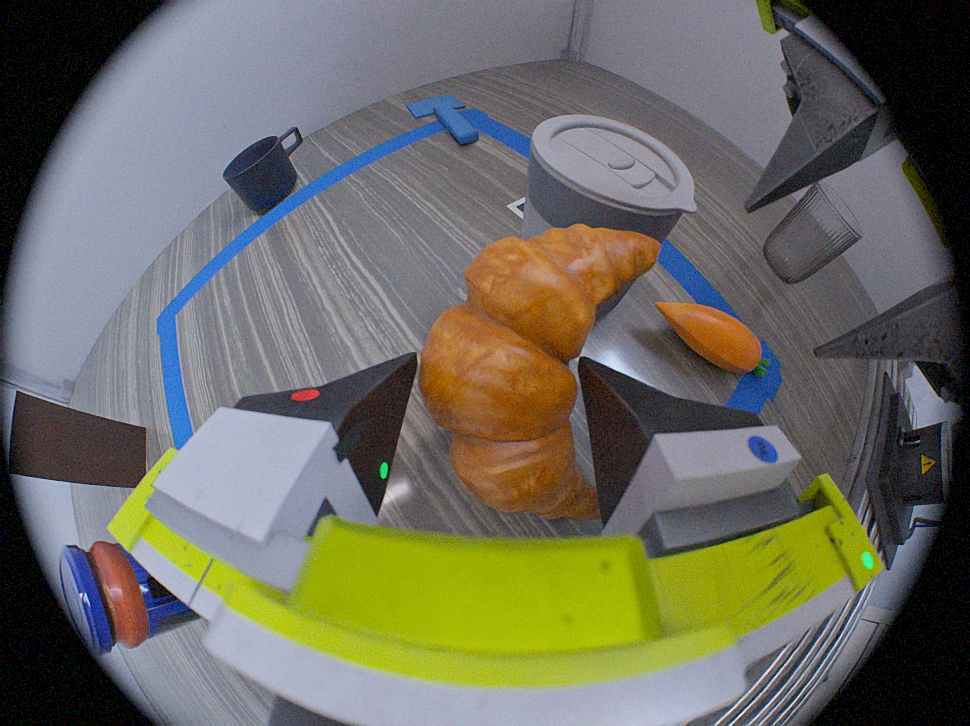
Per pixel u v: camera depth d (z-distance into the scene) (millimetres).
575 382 101
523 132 306
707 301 222
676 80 334
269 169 237
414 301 226
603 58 409
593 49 404
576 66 428
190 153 221
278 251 254
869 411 159
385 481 81
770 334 211
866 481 114
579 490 114
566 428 109
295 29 177
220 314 234
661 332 213
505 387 88
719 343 171
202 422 198
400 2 215
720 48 210
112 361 226
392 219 257
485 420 93
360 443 66
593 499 117
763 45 142
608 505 68
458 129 287
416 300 226
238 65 171
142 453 180
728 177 294
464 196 264
